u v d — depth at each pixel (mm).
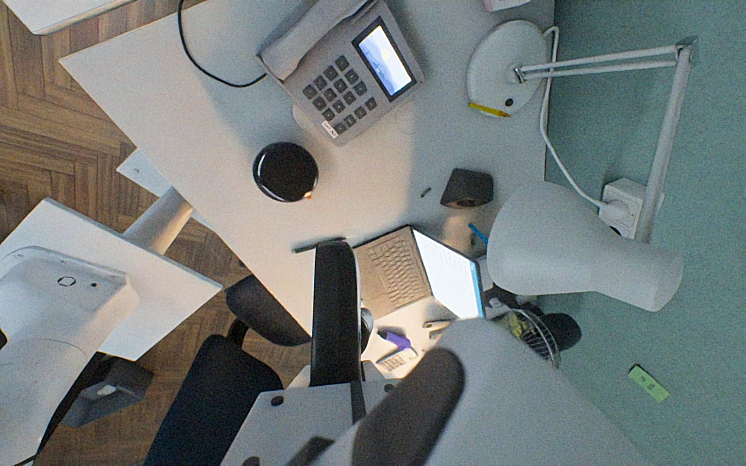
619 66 357
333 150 529
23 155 982
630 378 769
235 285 967
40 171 1020
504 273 274
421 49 473
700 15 352
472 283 571
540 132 628
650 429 775
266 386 985
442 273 668
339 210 605
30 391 386
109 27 864
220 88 431
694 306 512
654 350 646
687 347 560
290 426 116
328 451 60
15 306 444
